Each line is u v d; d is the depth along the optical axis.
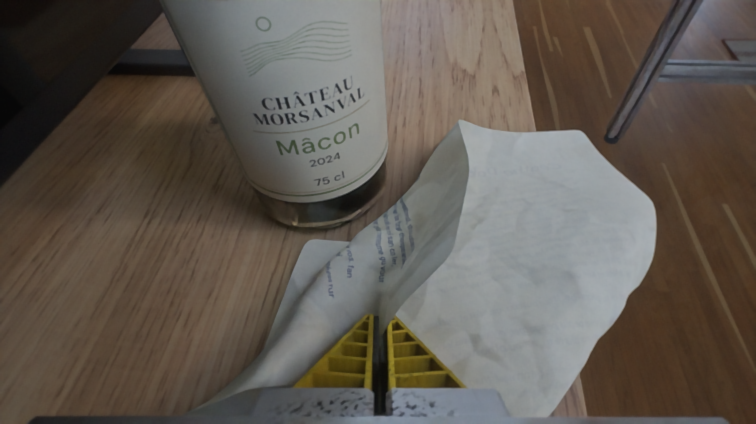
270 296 0.183
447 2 0.351
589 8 1.432
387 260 0.172
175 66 0.290
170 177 0.233
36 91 0.154
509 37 0.311
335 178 0.172
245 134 0.152
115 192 0.228
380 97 0.166
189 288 0.188
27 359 0.170
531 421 0.075
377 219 0.194
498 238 0.183
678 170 0.942
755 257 0.793
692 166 0.948
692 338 0.702
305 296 0.146
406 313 0.161
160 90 0.288
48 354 0.171
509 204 0.203
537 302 0.150
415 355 0.126
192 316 0.179
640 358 0.685
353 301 0.158
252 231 0.206
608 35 1.317
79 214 0.219
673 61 0.844
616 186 0.200
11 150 0.147
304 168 0.163
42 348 0.173
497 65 0.288
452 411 0.086
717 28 1.313
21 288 0.192
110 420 0.075
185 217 0.214
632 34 1.314
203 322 0.177
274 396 0.091
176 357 0.168
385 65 0.295
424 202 0.178
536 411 0.132
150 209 0.219
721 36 1.283
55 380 0.164
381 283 0.167
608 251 0.164
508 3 0.344
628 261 0.164
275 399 0.090
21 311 0.184
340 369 0.116
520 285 0.157
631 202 0.187
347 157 0.167
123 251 0.202
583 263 0.159
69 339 0.175
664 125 1.039
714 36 1.285
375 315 0.159
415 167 0.229
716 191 0.899
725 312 0.728
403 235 0.178
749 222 0.844
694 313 0.729
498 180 0.218
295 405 0.088
